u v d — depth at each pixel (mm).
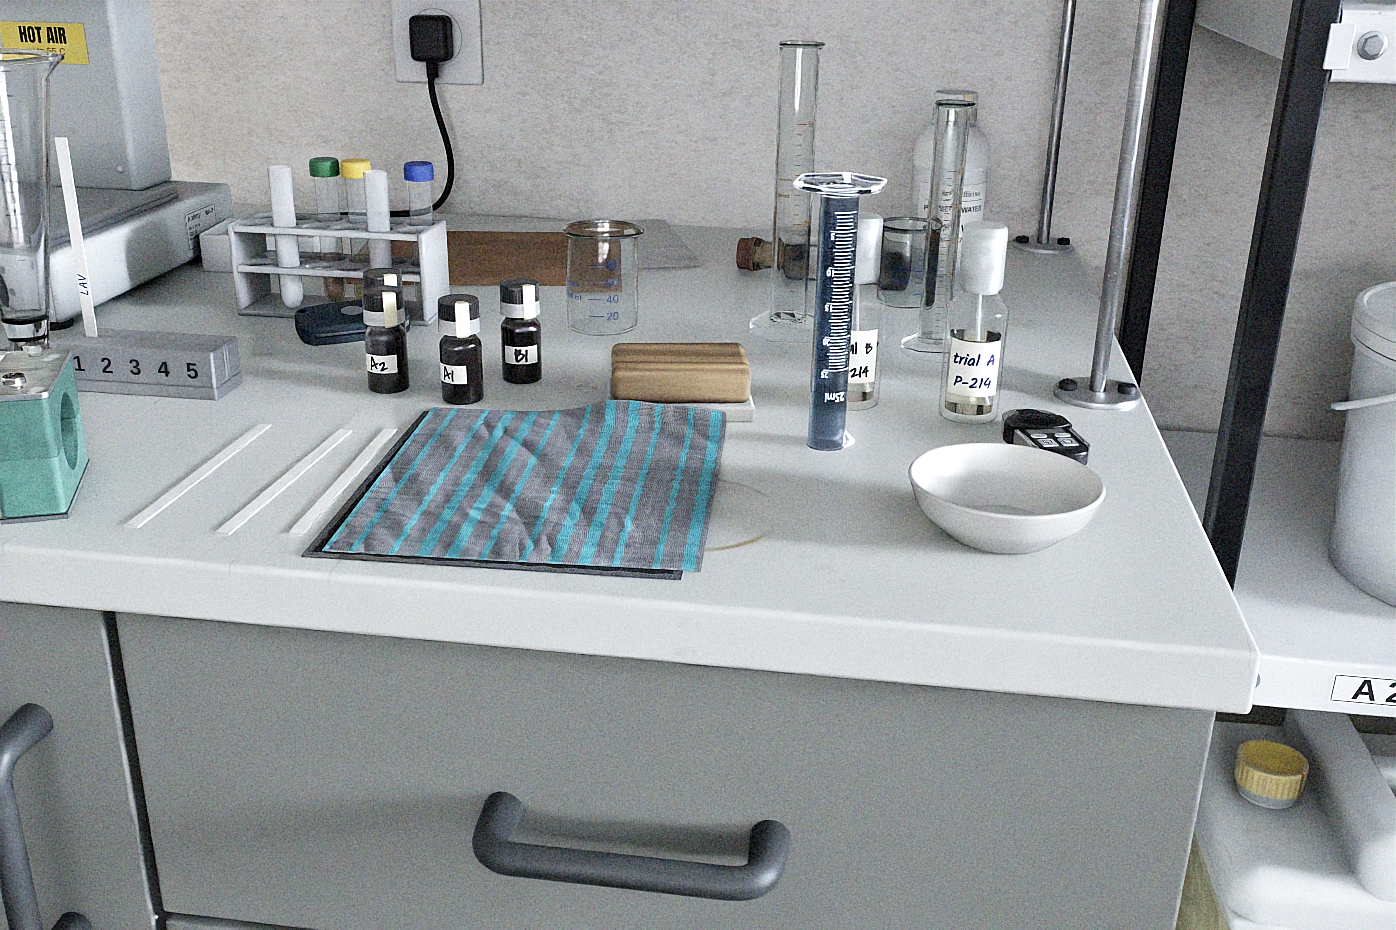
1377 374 938
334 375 863
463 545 634
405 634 616
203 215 1102
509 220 1286
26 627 658
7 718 681
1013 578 617
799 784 626
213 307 1000
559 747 638
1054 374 888
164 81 1325
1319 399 1275
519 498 685
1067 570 625
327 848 682
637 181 1293
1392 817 1066
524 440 758
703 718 621
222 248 1085
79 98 1073
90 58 1060
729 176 1278
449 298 804
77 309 941
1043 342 953
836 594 600
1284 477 1179
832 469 733
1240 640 568
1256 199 1216
